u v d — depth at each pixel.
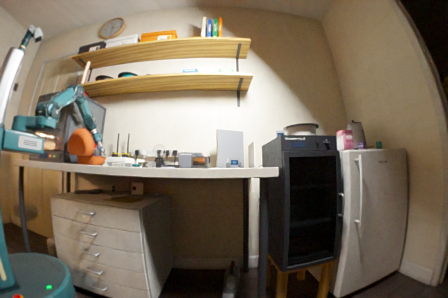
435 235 0.473
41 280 0.342
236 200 1.249
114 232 0.655
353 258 0.641
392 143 0.903
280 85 1.419
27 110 1.216
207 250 1.173
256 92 1.392
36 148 0.475
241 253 1.185
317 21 1.607
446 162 0.485
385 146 0.969
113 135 1.259
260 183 0.725
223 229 1.208
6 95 0.324
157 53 1.289
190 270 1.103
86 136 0.732
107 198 0.796
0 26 0.631
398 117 0.841
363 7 0.942
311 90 1.436
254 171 0.692
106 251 0.633
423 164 0.644
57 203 0.643
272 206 0.834
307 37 1.543
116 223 0.663
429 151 0.604
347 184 0.714
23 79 1.223
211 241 1.187
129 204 0.739
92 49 1.140
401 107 0.808
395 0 0.629
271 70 1.437
